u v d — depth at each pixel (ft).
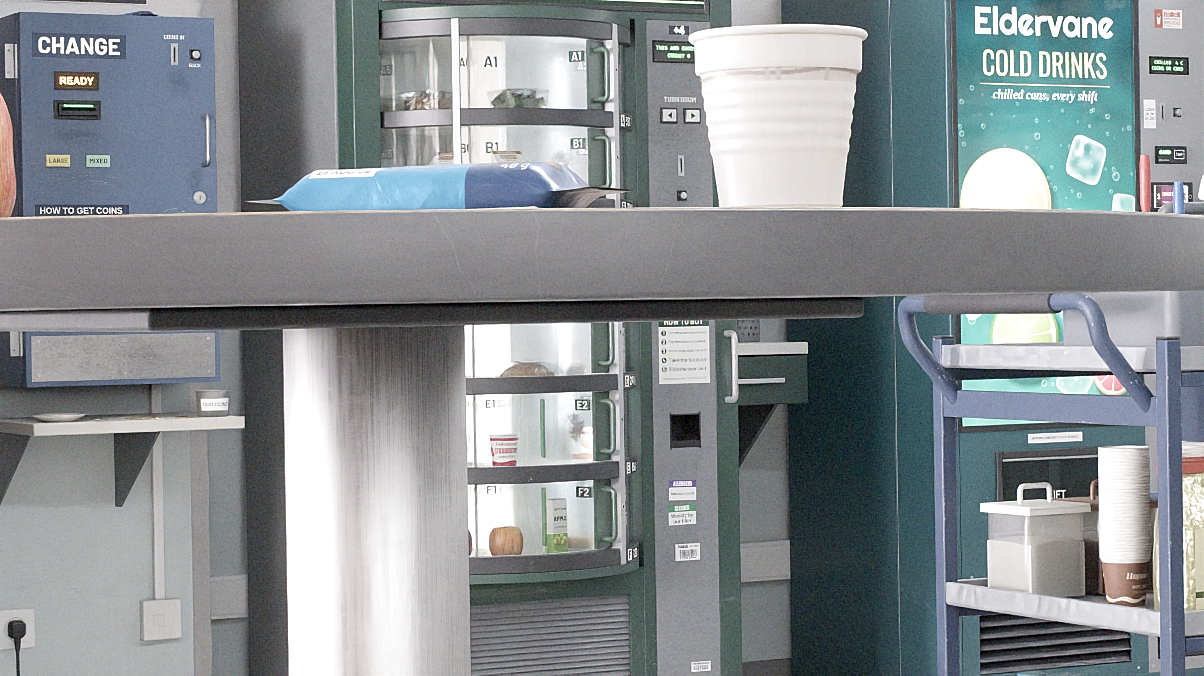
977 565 21.951
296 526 3.601
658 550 20.751
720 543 20.992
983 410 13.551
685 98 20.858
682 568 20.845
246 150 21.464
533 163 3.080
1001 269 2.835
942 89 21.866
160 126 19.382
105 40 19.199
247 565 21.900
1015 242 2.850
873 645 22.878
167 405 20.296
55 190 19.038
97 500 20.054
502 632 20.207
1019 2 22.150
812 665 23.712
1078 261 2.922
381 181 3.132
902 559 22.482
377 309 3.167
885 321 22.633
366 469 3.546
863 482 22.964
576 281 2.615
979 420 21.972
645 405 20.697
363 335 3.545
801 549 23.832
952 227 2.794
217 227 2.582
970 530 21.921
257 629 21.449
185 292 2.583
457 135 19.542
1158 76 22.776
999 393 13.433
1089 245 2.939
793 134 3.552
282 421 20.905
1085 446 22.436
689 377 20.871
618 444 20.136
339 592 3.555
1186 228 3.141
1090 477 22.745
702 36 3.584
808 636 23.759
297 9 20.486
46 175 19.009
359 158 19.643
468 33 19.540
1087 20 22.457
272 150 20.981
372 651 3.549
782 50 3.534
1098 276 2.953
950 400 13.762
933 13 21.955
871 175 22.773
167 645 20.296
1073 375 14.234
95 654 20.047
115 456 20.083
